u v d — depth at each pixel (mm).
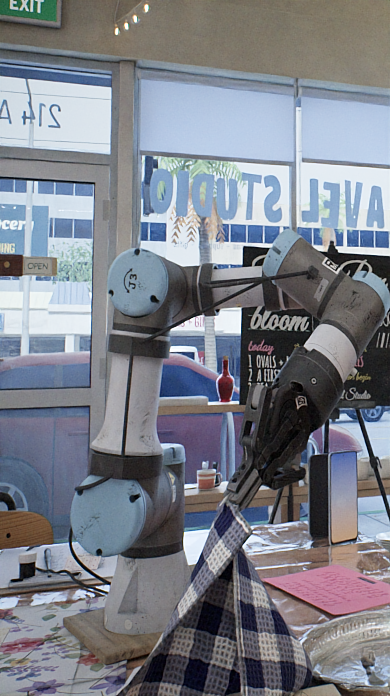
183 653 743
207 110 4341
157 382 942
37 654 949
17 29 3966
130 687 692
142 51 4185
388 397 3128
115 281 913
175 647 741
